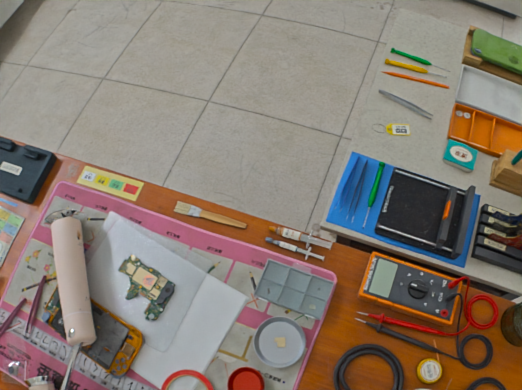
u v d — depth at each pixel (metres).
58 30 1.897
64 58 1.820
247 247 0.706
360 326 0.666
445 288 0.652
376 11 1.886
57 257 0.627
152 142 1.638
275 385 0.635
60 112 1.705
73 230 0.653
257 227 0.719
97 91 1.737
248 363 0.646
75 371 0.635
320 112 1.679
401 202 0.723
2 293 0.678
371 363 0.648
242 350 0.652
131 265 0.684
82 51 1.829
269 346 0.652
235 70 1.755
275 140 1.635
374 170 0.752
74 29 1.891
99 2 1.958
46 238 0.711
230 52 1.791
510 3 1.786
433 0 1.928
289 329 0.661
